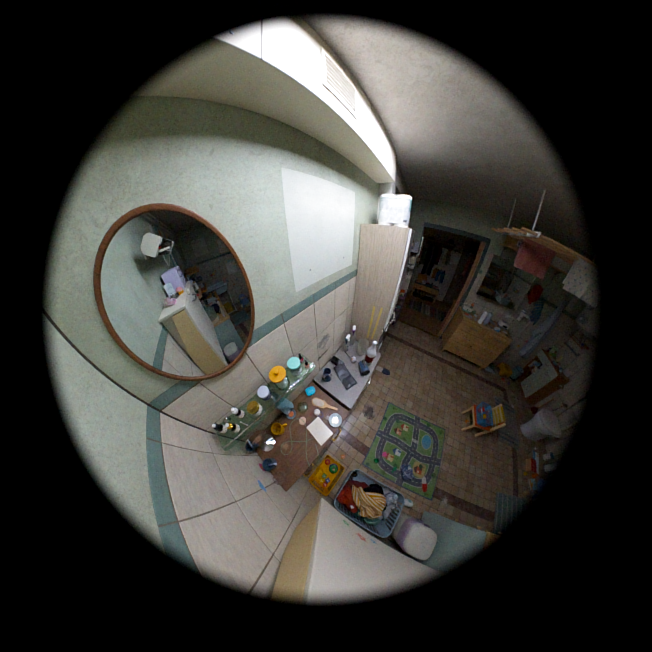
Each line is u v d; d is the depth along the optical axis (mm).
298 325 635
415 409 1280
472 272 1376
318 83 100
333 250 642
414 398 1401
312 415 797
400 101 173
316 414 780
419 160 552
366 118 245
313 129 245
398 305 2578
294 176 326
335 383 961
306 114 179
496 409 643
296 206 385
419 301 3411
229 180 207
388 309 919
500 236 848
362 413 1367
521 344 927
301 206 400
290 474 485
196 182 157
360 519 424
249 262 344
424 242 3045
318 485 764
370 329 1129
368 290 969
